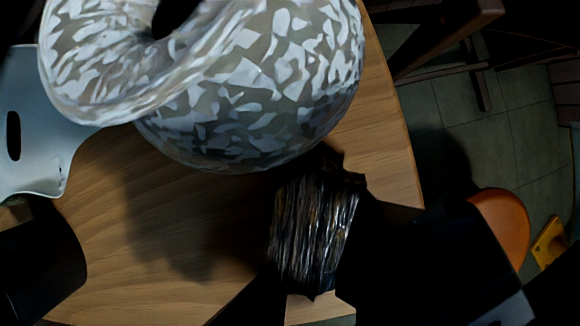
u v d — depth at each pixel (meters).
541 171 0.929
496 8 0.147
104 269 0.188
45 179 0.164
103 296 0.195
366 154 0.151
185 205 0.167
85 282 0.195
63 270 0.159
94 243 0.185
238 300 0.121
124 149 0.166
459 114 0.945
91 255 0.188
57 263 0.154
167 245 0.175
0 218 0.212
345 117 0.148
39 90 0.120
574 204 0.920
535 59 0.602
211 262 0.173
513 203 0.556
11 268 0.107
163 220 0.171
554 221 0.923
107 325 0.204
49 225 0.166
